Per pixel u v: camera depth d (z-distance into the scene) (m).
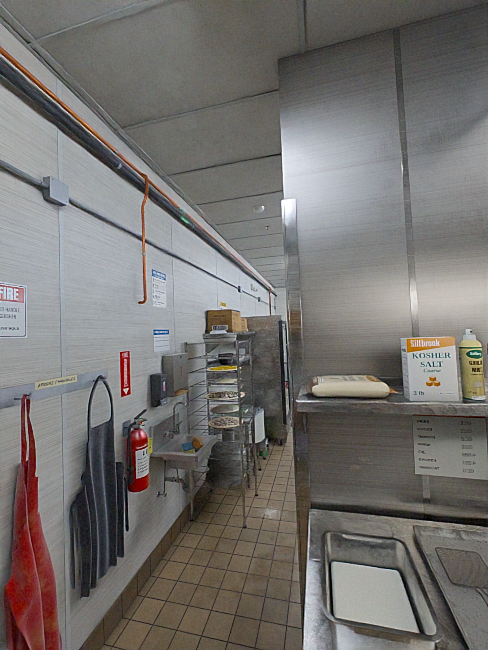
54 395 1.428
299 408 1.107
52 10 1.233
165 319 2.520
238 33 1.360
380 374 1.335
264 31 1.356
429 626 0.694
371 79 1.381
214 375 3.366
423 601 0.735
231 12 1.270
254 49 1.440
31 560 1.153
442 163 1.297
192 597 1.920
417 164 1.322
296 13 1.285
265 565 2.159
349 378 1.217
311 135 1.443
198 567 2.166
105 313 1.808
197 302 3.217
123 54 1.438
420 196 1.315
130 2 1.216
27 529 1.171
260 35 1.374
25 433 1.216
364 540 0.955
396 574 0.895
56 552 1.401
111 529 1.697
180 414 2.699
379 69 1.374
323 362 1.398
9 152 1.278
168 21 1.296
